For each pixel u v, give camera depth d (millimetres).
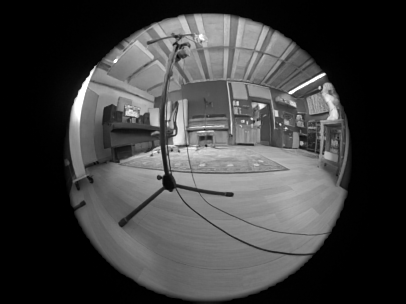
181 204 351
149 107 3082
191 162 1055
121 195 309
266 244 115
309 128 1693
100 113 819
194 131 2977
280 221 176
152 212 269
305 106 1744
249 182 522
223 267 80
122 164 967
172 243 151
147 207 290
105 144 924
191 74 2281
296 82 1168
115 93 1074
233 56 1231
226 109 3027
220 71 2127
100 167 723
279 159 1019
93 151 740
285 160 940
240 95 2697
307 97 1332
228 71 2079
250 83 2513
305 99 1550
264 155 1338
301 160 847
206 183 556
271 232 150
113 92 977
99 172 525
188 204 355
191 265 87
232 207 324
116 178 496
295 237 80
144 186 469
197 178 633
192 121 2850
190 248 144
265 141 3601
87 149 524
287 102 2155
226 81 2674
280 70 1074
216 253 127
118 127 850
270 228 167
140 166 895
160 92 2298
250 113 2911
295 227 114
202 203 364
